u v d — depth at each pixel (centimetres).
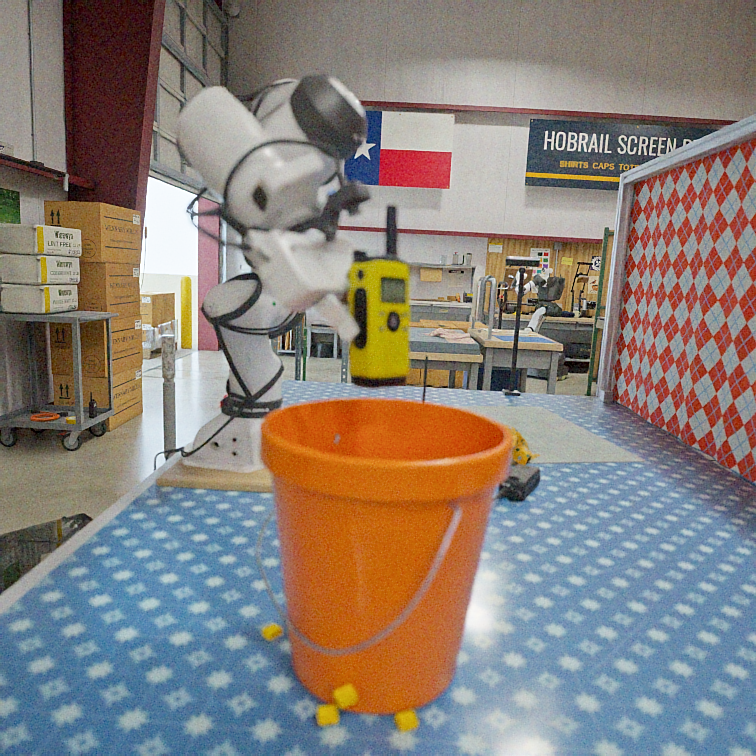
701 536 103.4
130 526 96.4
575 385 723.9
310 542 54.0
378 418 73.8
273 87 87.9
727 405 145.4
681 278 173.7
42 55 432.2
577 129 805.1
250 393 119.3
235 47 816.3
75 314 378.1
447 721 57.3
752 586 86.3
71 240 382.9
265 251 53.4
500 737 55.6
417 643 55.6
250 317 114.3
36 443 393.9
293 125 65.5
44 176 445.5
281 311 122.3
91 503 301.7
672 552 96.6
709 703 61.2
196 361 761.6
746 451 136.9
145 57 466.3
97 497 309.8
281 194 55.9
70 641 66.3
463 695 61.1
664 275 184.0
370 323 58.1
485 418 66.4
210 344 860.6
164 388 280.3
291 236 56.8
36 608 72.2
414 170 820.2
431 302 796.8
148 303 754.5
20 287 360.8
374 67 816.6
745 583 87.2
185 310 859.1
